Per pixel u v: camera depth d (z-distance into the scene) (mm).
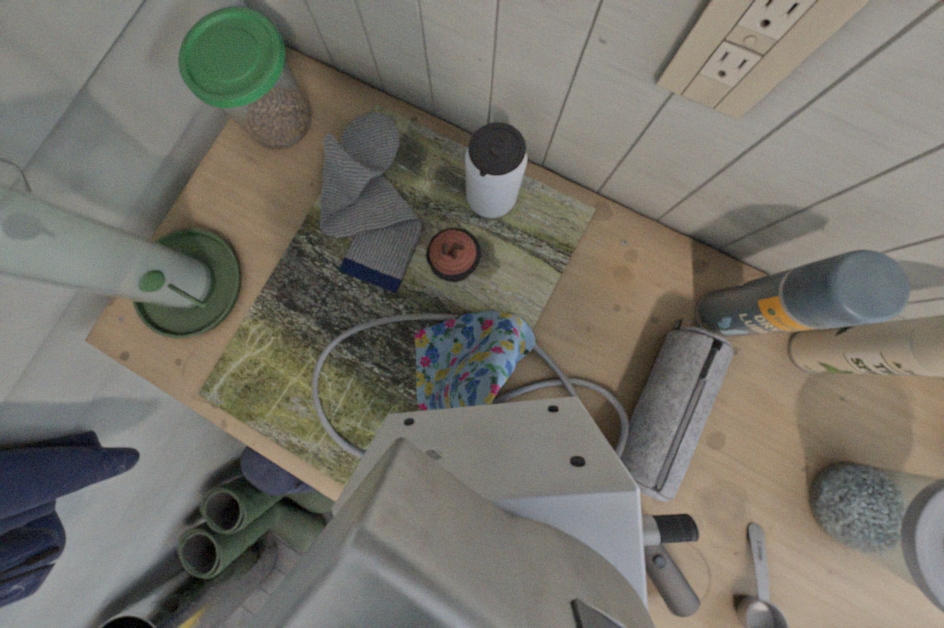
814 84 246
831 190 309
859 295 275
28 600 665
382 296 468
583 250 465
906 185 275
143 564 945
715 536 411
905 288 274
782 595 399
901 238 317
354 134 497
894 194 285
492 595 64
